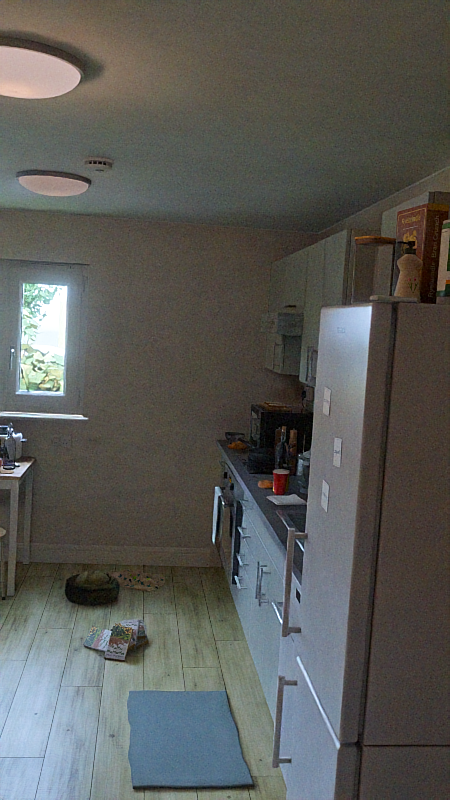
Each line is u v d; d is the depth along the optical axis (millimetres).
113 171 3636
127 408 5402
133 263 5310
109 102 2486
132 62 2088
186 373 5420
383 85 2153
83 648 4055
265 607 3416
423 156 2962
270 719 3435
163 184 3898
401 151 2904
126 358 5368
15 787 2829
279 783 2954
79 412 5461
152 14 1754
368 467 1884
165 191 4102
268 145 2936
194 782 2907
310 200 4108
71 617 4464
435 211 2144
